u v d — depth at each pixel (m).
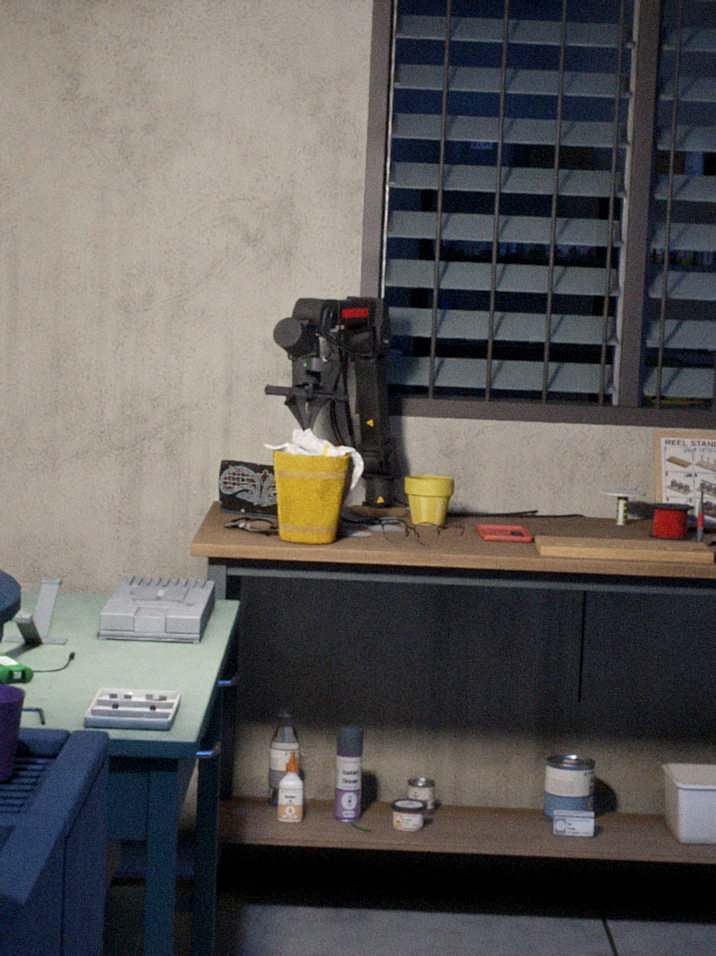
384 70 5.030
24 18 5.019
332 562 4.457
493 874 5.219
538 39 5.057
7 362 5.098
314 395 4.566
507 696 5.176
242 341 5.092
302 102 5.037
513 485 5.125
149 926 3.255
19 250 5.072
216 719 4.353
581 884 5.221
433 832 4.900
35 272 5.077
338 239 5.068
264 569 4.459
